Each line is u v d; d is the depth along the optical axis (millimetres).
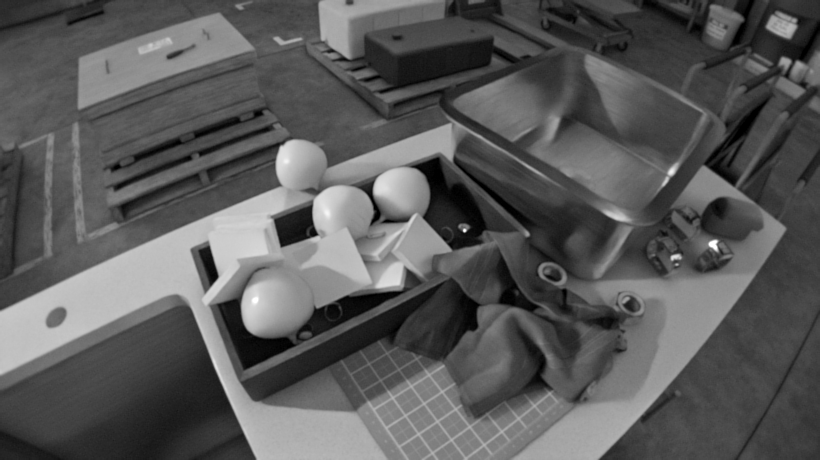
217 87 2157
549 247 610
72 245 1853
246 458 1118
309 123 2592
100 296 541
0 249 1653
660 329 544
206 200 2100
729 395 1456
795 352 1578
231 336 472
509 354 467
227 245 510
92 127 1851
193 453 1081
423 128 2591
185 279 572
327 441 437
